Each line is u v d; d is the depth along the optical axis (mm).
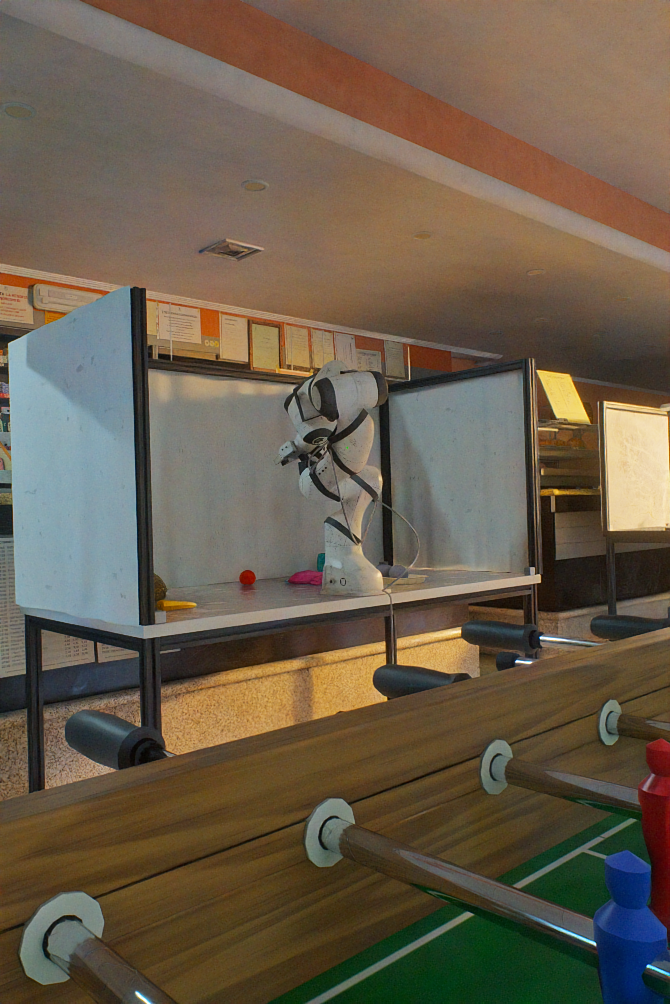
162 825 348
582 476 4753
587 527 4665
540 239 4417
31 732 2347
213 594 2473
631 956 280
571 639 940
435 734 471
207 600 2306
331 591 2364
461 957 417
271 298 5475
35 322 4729
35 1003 309
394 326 6422
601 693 598
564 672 565
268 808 387
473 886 337
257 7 3204
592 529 4702
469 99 3976
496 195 3822
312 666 3289
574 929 301
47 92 2746
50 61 2561
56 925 312
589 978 396
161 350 5321
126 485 1828
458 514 3148
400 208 3901
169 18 2936
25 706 2541
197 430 2815
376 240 4355
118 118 2940
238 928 374
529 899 320
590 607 4609
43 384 2175
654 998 280
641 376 9353
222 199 3726
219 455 2889
